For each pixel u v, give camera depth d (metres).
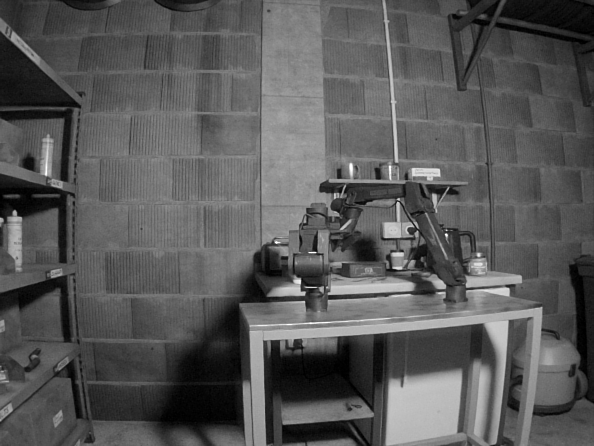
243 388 1.271
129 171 1.953
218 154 2.020
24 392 1.105
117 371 1.887
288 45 2.080
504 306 1.134
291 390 1.758
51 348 1.575
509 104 2.273
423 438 1.487
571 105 2.347
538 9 1.954
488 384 1.538
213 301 1.976
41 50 1.915
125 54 1.979
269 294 1.429
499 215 2.218
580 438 1.530
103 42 1.965
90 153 1.931
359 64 2.151
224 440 1.755
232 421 1.951
